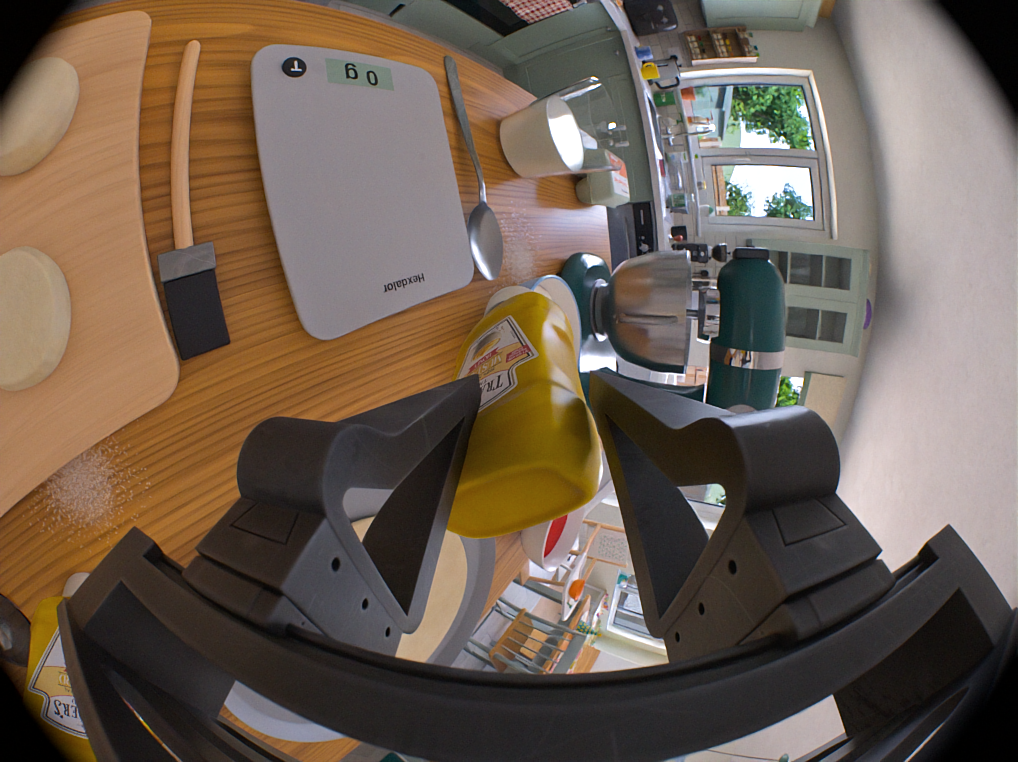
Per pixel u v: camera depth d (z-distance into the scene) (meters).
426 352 0.272
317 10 0.105
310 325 0.168
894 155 0.528
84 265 0.052
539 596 2.974
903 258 0.727
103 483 0.074
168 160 0.082
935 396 0.540
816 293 1.206
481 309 0.325
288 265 0.150
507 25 0.973
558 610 3.667
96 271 0.059
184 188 0.092
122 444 0.087
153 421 0.104
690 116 1.409
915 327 0.698
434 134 0.215
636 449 0.079
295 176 0.139
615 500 3.203
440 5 0.759
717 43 0.964
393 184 0.197
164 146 0.076
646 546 0.060
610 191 0.450
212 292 0.122
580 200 0.493
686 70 1.231
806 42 0.595
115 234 0.063
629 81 1.132
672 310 0.368
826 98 0.756
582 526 3.532
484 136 0.287
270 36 0.092
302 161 0.139
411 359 0.259
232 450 0.146
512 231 0.352
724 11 0.715
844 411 1.465
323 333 0.176
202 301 0.118
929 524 0.429
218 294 0.125
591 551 1.890
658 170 1.304
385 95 0.169
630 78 1.119
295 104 0.121
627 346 0.440
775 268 0.318
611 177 0.440
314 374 0.191
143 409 0.090
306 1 0.459
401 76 0.173
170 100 0.065
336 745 0.178
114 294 0.070
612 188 0.448
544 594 1.862
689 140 1.481
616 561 1.811
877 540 0.787
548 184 0.409
